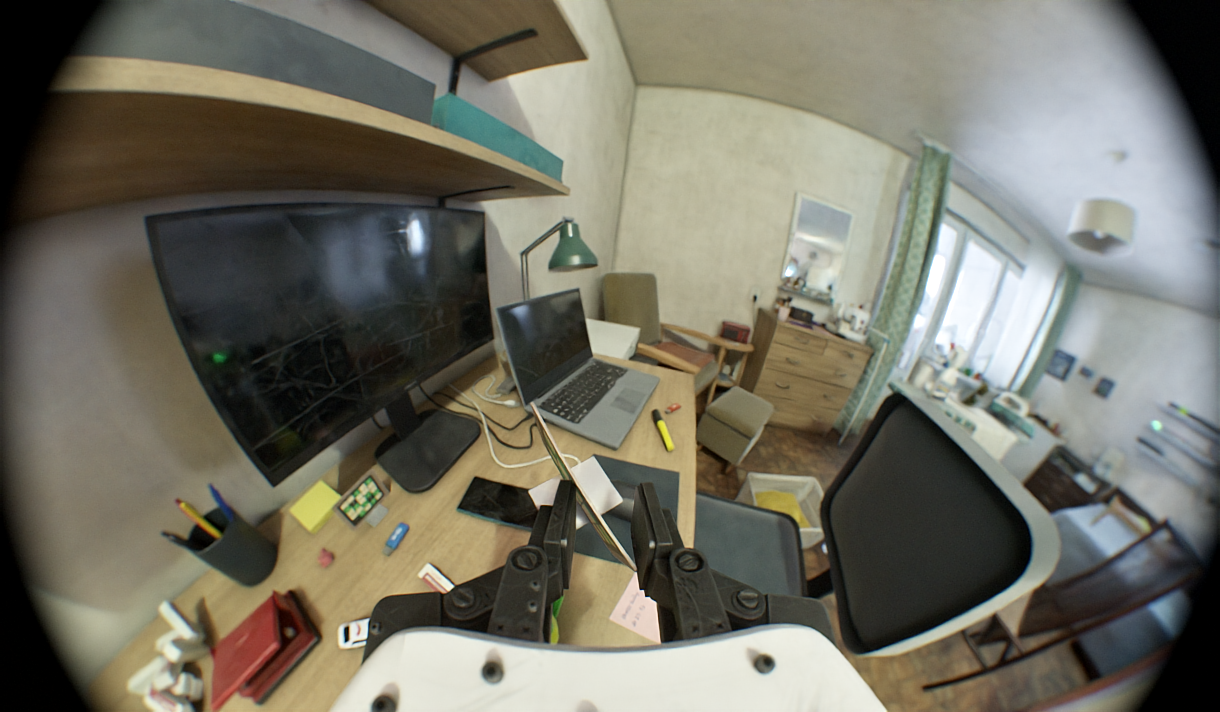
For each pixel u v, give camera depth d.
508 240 0.727
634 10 0.589
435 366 0.385
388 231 0.244
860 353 1.339
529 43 0.261
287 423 0.143
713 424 1.323
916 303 1.086
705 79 1.090
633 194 1.749
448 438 0.417
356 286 0.219
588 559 0.279
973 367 1.177
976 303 1.084
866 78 0.529
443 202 0.436
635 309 1.713
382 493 0.273
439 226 0.332
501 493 0.345
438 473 0.341
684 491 0.402
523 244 0.814
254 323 0.105
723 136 1.362
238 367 0.093
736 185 1.513
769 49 0.654
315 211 0.141
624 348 1.018
